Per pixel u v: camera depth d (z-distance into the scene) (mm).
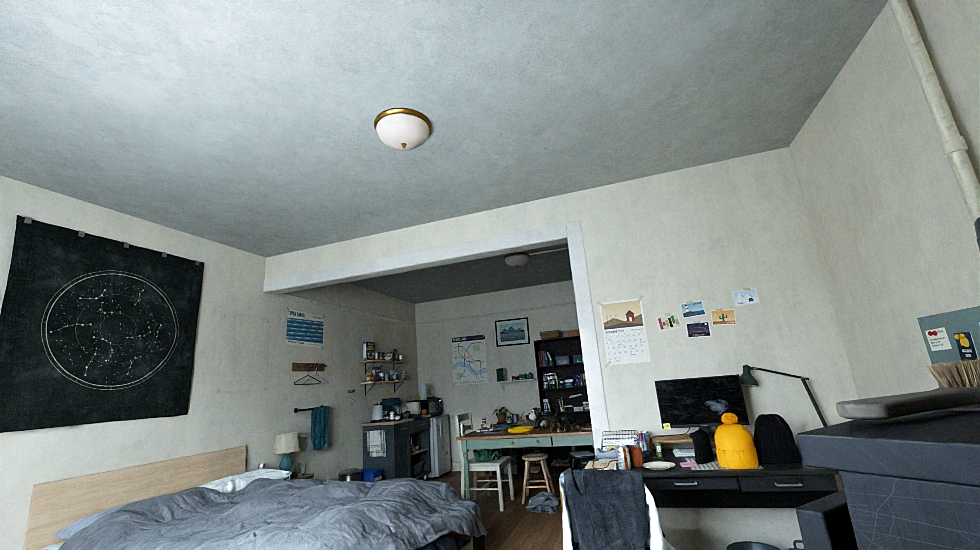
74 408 2624
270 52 1774
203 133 2263
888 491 236
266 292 4212
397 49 1816
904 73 1745
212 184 2791
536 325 6458
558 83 2110
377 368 5697
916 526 225
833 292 2627
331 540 1884
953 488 213
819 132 2493
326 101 2099
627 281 3096
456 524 2555
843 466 255
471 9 1652
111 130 2174
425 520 2386
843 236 2412
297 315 4584
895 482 234
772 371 2634
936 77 1520
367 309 5858
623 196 3233
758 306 2792
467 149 2633
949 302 1698
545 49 1885
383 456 5043
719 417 2586
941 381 335
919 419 291
